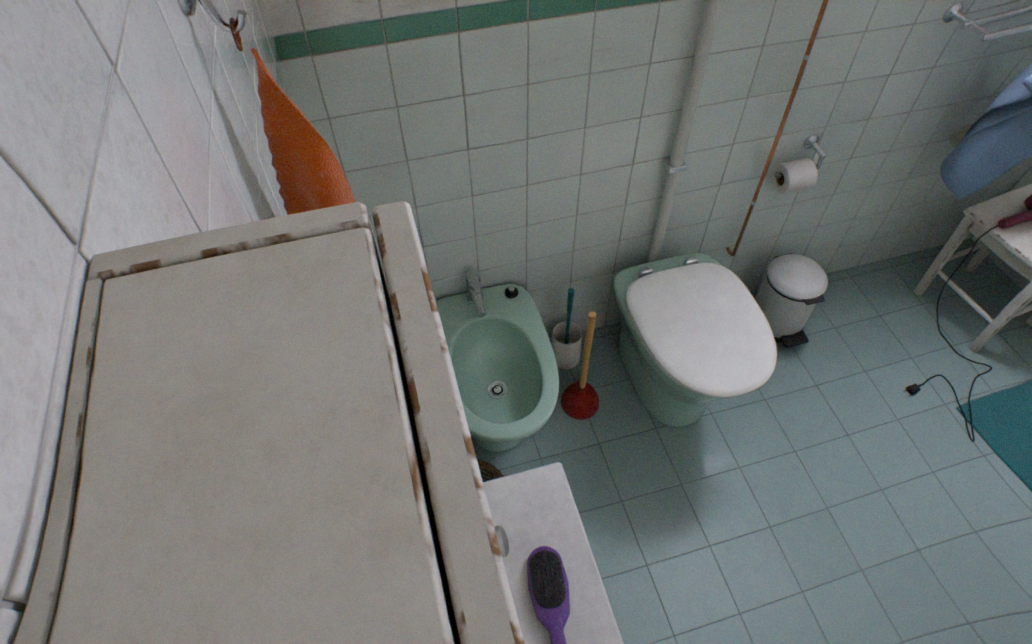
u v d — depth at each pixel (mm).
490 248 1902
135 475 228
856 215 2289
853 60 1716
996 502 1967
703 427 2143
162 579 206
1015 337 2346
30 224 251
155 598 202
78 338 265
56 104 295
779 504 1980
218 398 247
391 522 217
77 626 197
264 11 1186
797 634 1750
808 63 1683
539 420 1731
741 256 2290
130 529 216
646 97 1629
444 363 258
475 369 1978
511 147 1634
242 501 222
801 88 1748
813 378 2253
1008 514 1945
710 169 1898
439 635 196
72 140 303
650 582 1846
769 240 2261
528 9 1366
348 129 1469
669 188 1845
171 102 480
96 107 339
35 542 213
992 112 1864
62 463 231
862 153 2030
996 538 1901
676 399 1943
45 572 207
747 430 2135
